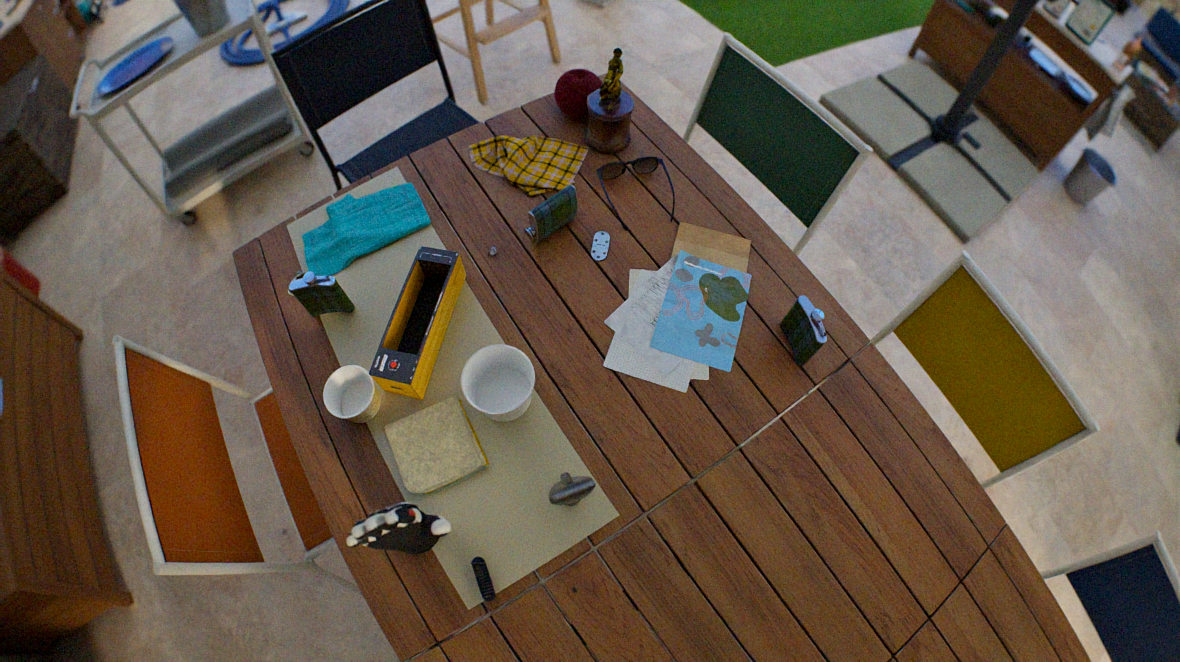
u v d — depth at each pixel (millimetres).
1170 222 2434
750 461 853
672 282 978
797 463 852
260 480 1466
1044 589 753
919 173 2159
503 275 972
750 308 974
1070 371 1828
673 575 766
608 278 990
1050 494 1586
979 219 2075
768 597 755
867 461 859
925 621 743
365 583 724
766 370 922
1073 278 2062
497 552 763
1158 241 2313
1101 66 1698
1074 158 2519
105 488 1367
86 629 1126
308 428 822
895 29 2879
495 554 761
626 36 2513
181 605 1248
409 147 1509
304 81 1229
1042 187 2330
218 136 1894
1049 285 2023
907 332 1136
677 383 901
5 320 1098
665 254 1013
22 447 1005
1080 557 1473
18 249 1778
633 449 849
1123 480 1613
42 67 1754
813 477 843
